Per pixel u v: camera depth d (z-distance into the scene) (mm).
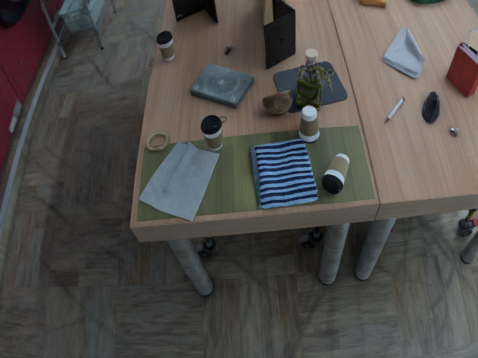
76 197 2107
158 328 1765
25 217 2054
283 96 1234
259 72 1409
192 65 1442
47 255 1938
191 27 1558
